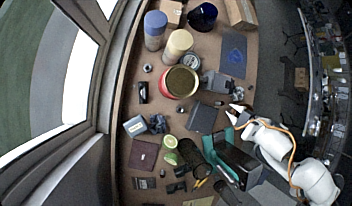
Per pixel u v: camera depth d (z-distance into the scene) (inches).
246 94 22.54
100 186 17.95
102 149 20.14
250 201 82.74
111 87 20.03
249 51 21.77
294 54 74.27
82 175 11.29
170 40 11.02
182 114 20.07
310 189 5.62
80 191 9.90
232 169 15.24
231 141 21.99
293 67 66.91
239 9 16.48
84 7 7.68
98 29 12.93
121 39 19.31
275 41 66.51
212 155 21.13
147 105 18.72
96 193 15.32
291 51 73.05
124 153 18.71
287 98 74.90
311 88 41.58
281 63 69.59
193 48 19.19
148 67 18.08
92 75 16.39
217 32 19.79
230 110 22.03
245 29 20.53
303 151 90.74
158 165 20.22
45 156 6.54
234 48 20.82
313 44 39.64
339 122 96.84
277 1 66.26
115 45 19.22
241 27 19.69
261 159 15.25
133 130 15.55
